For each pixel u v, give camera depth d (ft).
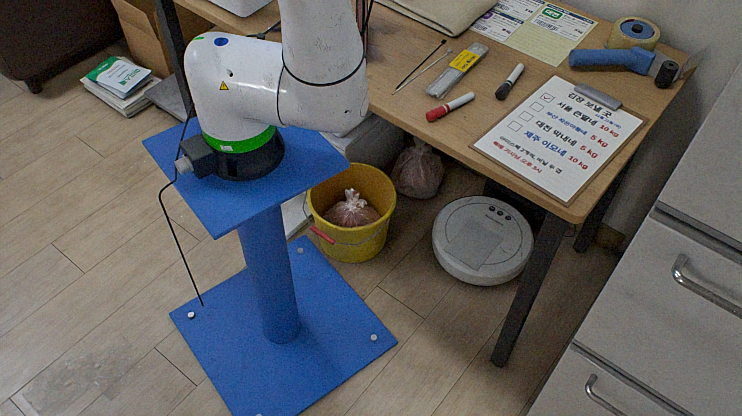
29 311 5.778
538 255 4.127
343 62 2.796
